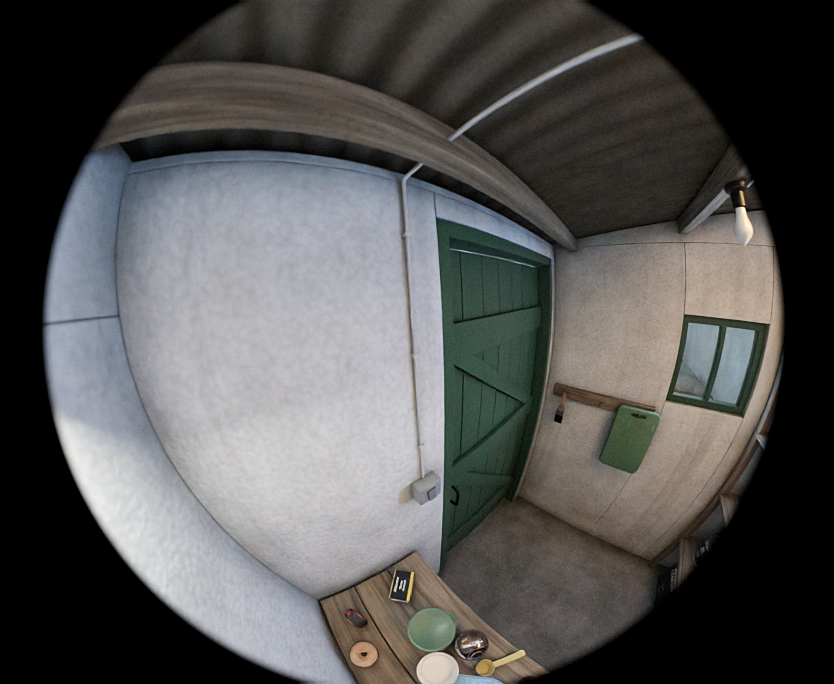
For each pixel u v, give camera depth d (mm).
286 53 71
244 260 215
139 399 121
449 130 227
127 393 100
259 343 241
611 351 758
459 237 466
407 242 363
